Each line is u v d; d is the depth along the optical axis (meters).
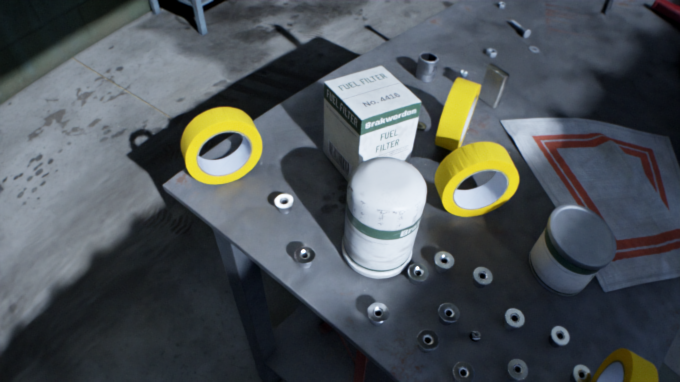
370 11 2.180
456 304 0.568
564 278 0.535
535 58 0.760
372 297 0.574
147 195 1.721
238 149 0.635
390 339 0.554
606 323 0.553
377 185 0.462
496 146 0.522
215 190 0.645
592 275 0.522
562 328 0.532
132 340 1.502
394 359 0.545
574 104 0.710
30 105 2.016
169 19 2.226
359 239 0.523
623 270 0.579
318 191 0.637
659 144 0.671
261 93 1.915
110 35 2.208
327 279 0.585
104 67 2.086
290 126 0.688
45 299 1.577
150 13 2.271
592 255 0.497
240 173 0.640
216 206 0.634
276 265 0.595
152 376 1.455
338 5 2.207
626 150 0.665
